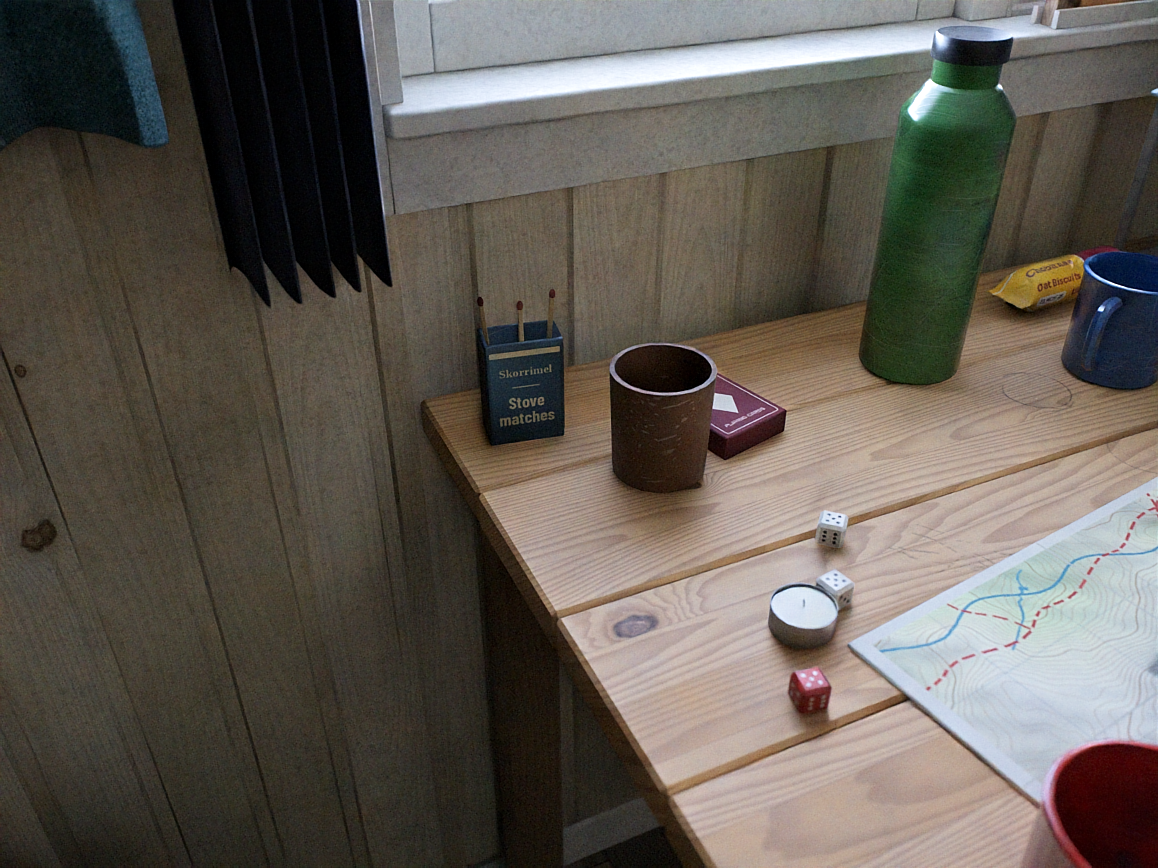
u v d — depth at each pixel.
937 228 0.754
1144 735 0.526
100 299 0.696
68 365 0.705
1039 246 1.070
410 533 0.910
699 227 0.872
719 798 0.498
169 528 0.811
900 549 0.657
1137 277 0.846
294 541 0.869
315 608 0.917
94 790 0.908
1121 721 0.534
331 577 0.897
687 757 0.518
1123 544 0.656
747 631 0.594
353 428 0.828
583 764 1.200
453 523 0.925
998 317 0.937
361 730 1.012
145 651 0.854
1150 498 0.698
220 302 0.727
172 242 0.692
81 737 0.872
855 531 0.673
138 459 0.762
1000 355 0.882
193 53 0.546
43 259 0.662
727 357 0.873
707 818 0.488
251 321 0.752
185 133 0.660
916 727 0.534
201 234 0.697
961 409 0.802
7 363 0.688
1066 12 0.906
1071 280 0.933
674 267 0.882
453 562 0.949
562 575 0.636
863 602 0.615
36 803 0.895
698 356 0.704
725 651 0.581
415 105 0.705
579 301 0.858
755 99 0.821
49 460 0.734
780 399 0.815
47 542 0.770
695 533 0.671
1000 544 0.661
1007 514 0.688
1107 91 0.985
